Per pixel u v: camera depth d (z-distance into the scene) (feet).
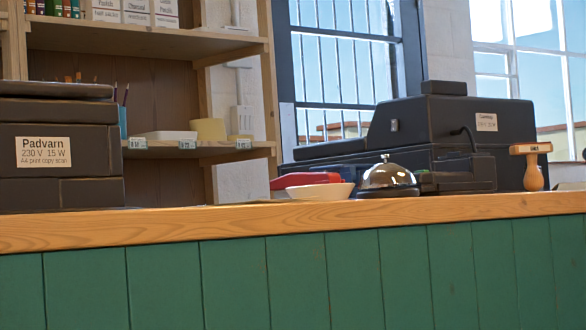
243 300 4.091
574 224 5.686
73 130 4.270
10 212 3.695
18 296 3.453
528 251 5.381
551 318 5.466
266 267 4.196
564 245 5.604
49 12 9.984
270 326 4.184
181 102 11.990
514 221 5.323
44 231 3.515
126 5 10.405
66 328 3.562
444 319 4.890
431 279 4.855
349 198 5.546
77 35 10.239
